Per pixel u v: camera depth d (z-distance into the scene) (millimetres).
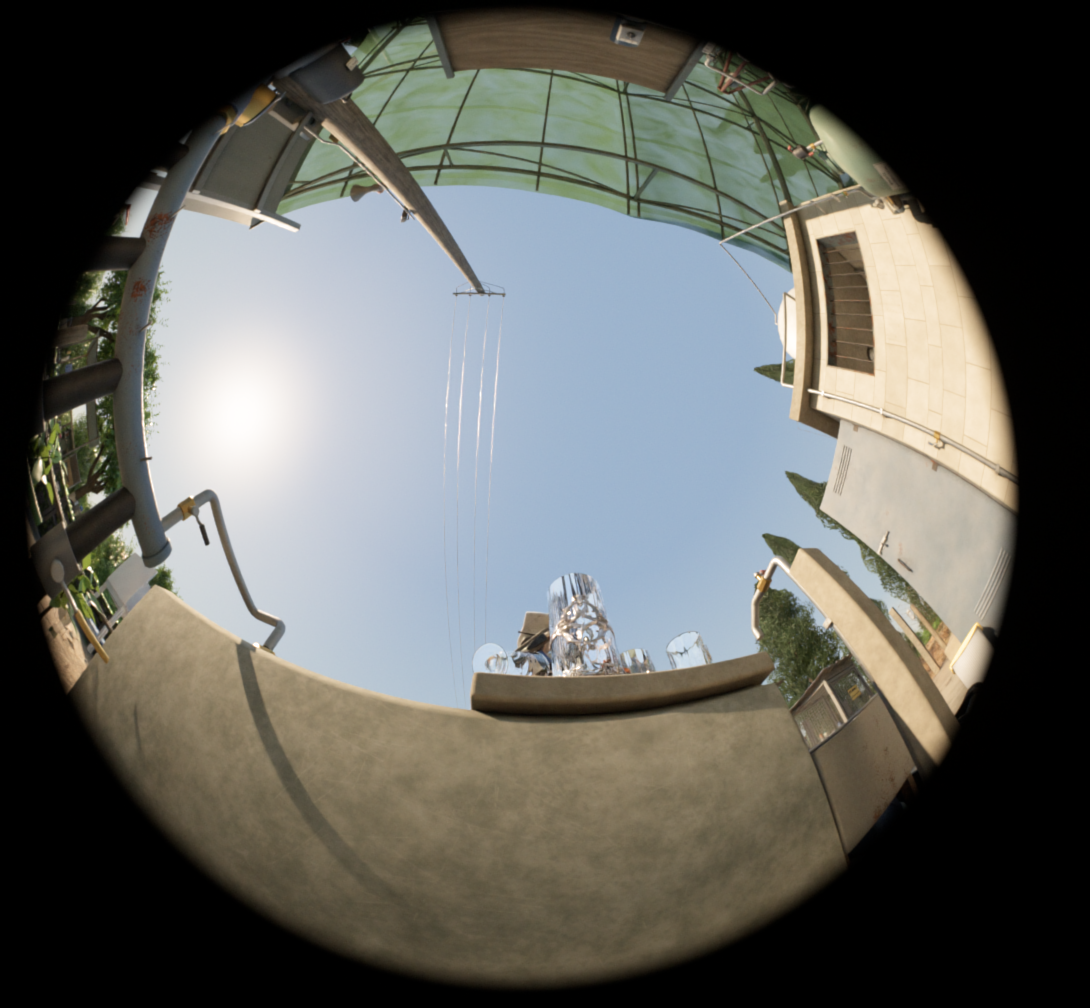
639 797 207
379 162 951
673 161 1652
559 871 122
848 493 1324
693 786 204
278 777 152
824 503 1594
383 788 199
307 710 262
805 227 886
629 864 119
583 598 585
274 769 159
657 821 169
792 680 4960
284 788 142
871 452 1066
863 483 1163
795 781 140
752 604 734
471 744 281
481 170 1808
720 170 1504
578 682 377
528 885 104
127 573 1002
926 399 402
